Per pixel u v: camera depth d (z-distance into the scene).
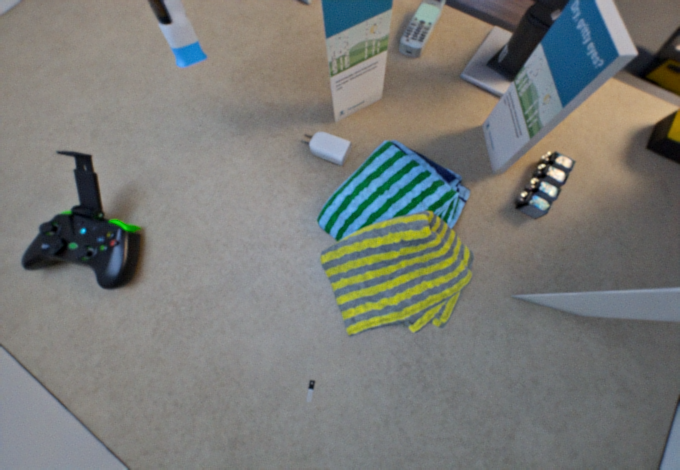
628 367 0.340
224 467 0.312
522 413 0.326
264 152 0.434
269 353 0.347
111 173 0.424
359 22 0.313
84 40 0.506
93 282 0.375
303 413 0.328
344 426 0.324
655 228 0.393
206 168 0.426
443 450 0.316
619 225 0.395
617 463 0.311
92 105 0.463
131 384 0.338
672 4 1.753
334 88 0.381
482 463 0.312
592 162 0.425
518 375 0.338
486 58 0.476
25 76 0.482
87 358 0.347
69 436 0.305
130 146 0.439
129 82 0.477
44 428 0.297
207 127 0.448
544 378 0.337
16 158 0.433
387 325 0.346
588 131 0.442
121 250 0.352
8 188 0.418
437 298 0.338
